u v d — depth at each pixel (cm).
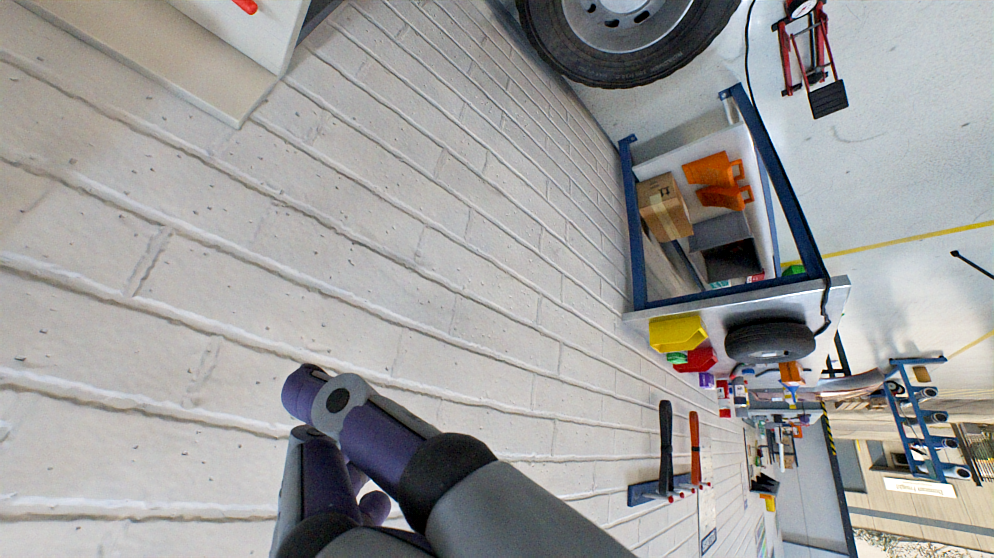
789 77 91.3
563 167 93.7
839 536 514.1
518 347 61.0
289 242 35.7
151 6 26.8
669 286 155.6
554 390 66.1
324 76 43.2
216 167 31.1
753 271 146.4
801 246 69.2
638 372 101.6
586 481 67.7
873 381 158.7
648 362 110.5
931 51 74.5
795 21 78.6
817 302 66.3
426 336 47.1
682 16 73.8
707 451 154.8
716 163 105.3
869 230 147.9
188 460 24.2
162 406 23.9
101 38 23.5
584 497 65.9
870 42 77.4
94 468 19.8
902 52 77.0
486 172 66.1
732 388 147.2
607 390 83.2
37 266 19.8
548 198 82.2
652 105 116.5
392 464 6.3
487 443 50.3
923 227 136.5
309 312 35.8
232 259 30.8
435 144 57.3
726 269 157.6
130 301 23.8
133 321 23.7
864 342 292.6
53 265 20.5
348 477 7.8
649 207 121.8
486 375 53.7
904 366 319.9
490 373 54.4
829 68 87.0
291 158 37.7
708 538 131.2
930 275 170.2
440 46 65.3
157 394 23.8
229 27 30.5
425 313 47.9
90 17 23.1
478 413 50.5
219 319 28.8
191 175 29.2
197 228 28.9
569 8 79.0
